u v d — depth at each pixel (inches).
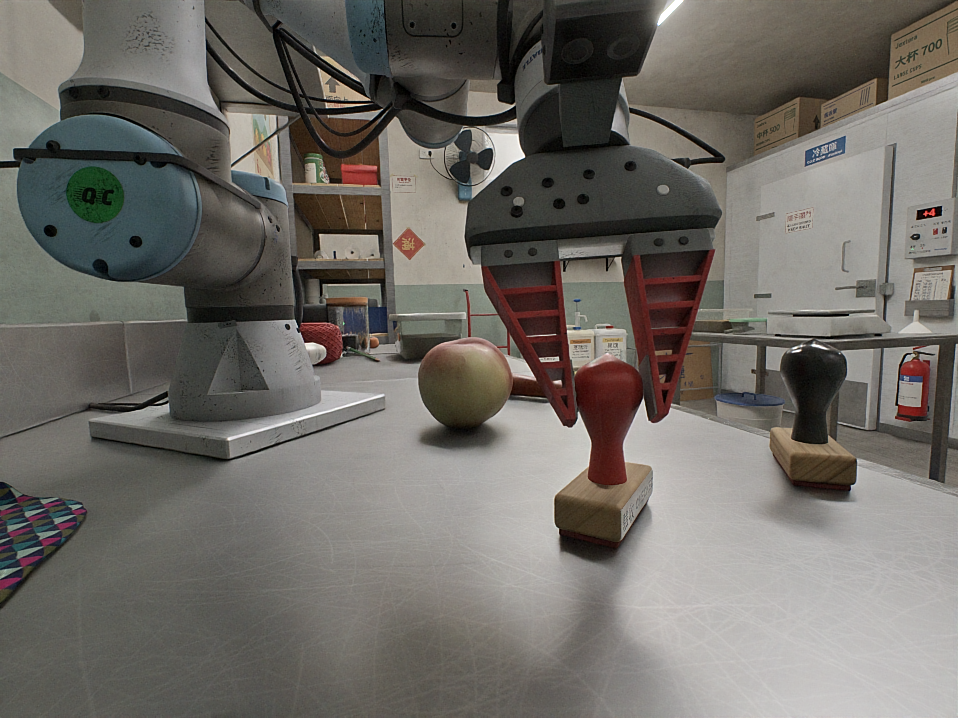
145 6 10.48
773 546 7.40
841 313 72.79
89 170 9.80
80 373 20.26
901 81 124.84
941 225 112.36
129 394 24.30
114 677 5.04
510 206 8.98
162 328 28.50
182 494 10.32
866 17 121.69
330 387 25.21
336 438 14.70
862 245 130.26
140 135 9.85
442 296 161.91
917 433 122.23
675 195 8.74
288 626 5.82
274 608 6.18
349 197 86.74
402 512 9.08
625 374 7.84
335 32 14.45
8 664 5.27
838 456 9.42
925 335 74.88
